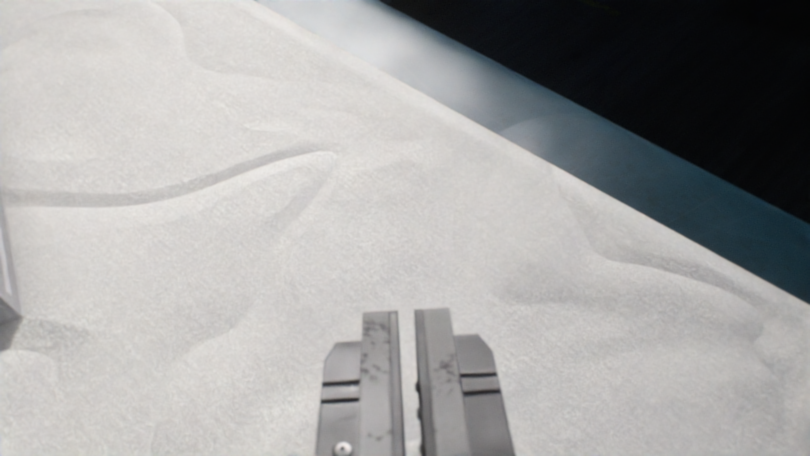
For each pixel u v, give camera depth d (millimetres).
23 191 371
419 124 410
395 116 415
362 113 417
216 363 300
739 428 280
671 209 367
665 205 369
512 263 337
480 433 105
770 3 1013
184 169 382
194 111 417
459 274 333
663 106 1566
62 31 475
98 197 368
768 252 347
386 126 409
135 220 357
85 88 432
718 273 335
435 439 99
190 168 383
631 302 322
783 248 349
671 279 332
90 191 371
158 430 279
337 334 309
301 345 306
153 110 417
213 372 297
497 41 1745
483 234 350
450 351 115
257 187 373
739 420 282
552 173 383
